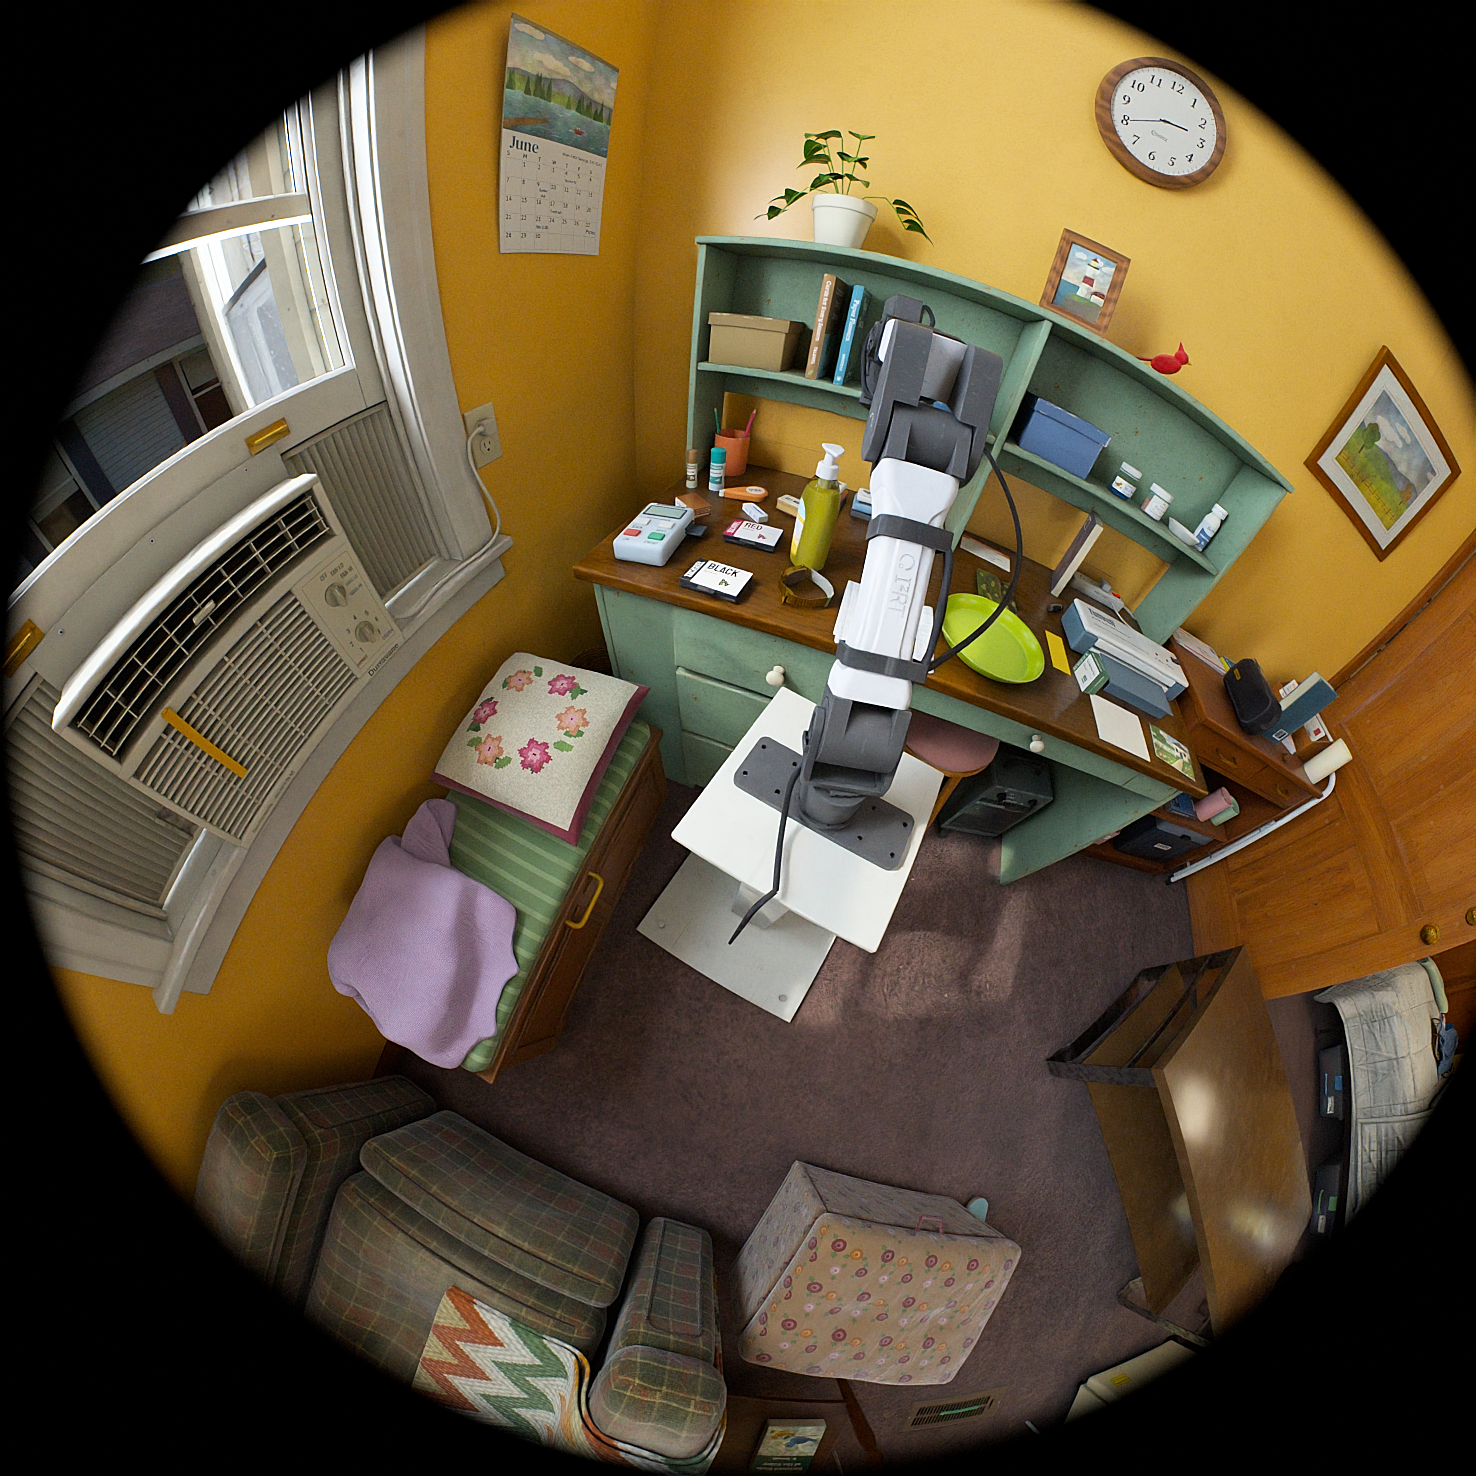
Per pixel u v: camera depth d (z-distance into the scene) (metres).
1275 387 0.308
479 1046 0.401
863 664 0.310
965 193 0.343
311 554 0.283
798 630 0.582
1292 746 0.613
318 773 0.399
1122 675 0.623
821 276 0.547
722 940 0.959
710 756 0.979
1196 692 0.647
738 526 0.705
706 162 0.379
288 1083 0.244
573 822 0.584
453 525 0.557
